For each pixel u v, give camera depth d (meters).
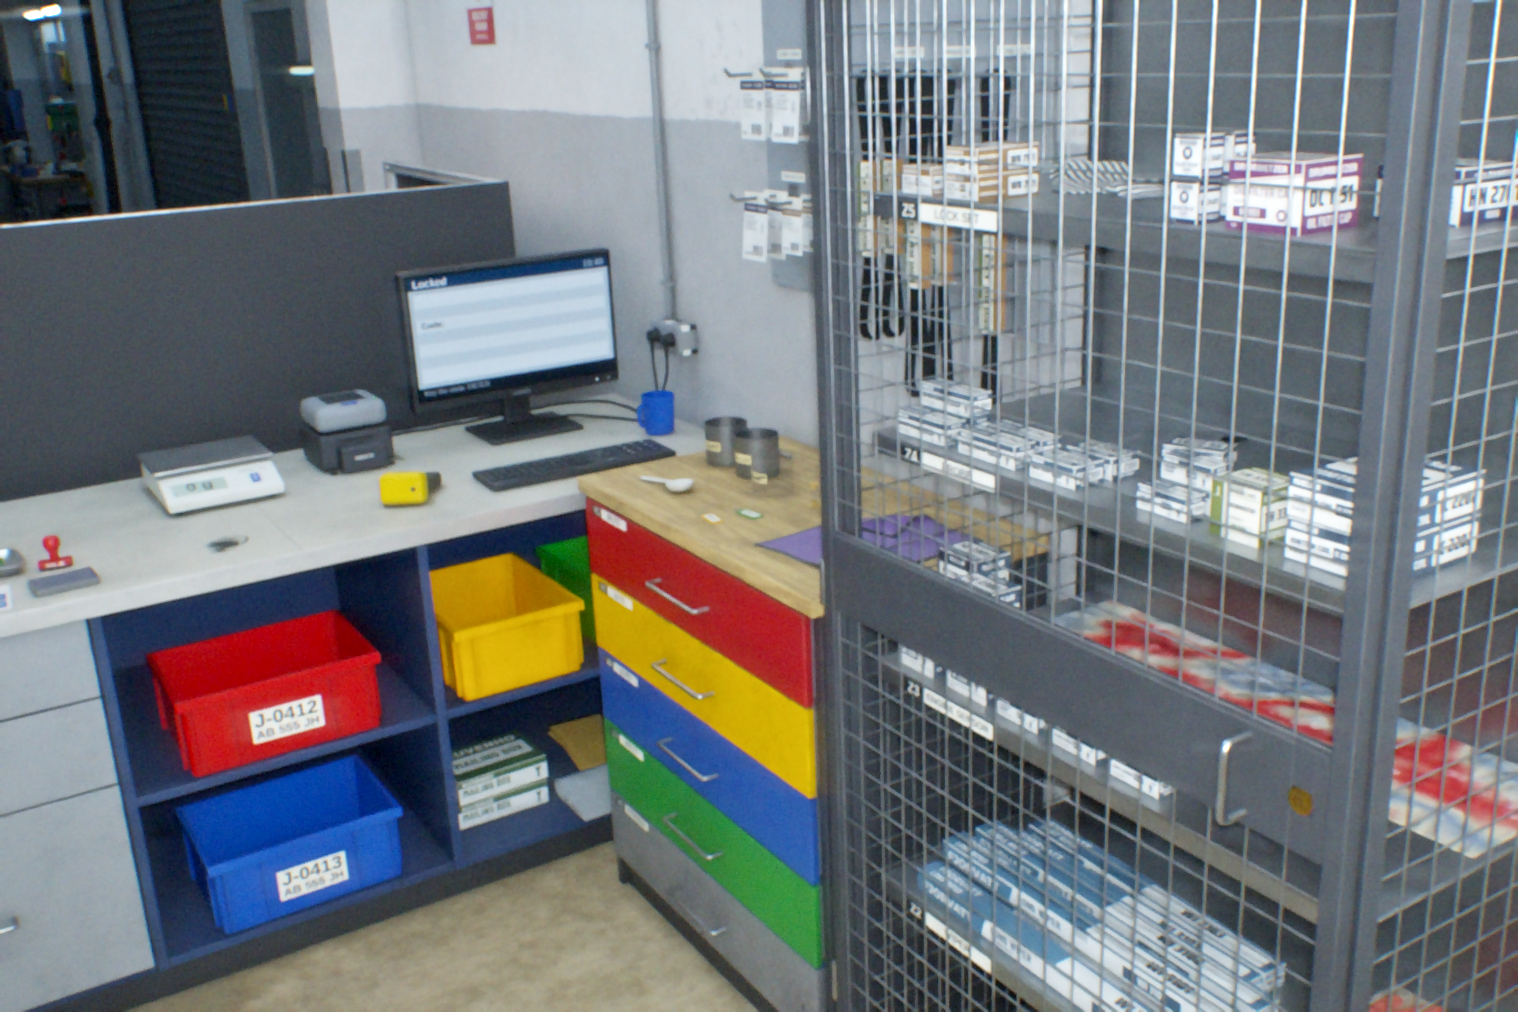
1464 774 1.821
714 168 3.271
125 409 3.387
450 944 3.097
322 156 6.711
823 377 2.056
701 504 2.792
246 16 7.386
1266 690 2.067
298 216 3.479
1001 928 1.978
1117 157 2.219
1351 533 1.353
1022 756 1.859
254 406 3.536
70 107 11.374
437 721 3.089
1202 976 1.954
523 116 4.099
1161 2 2.090
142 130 10.482
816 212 1.989
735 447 2.939
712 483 2.919
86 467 3.374
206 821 3.171
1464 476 1.499
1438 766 1.843
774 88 2.810
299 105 6.956
